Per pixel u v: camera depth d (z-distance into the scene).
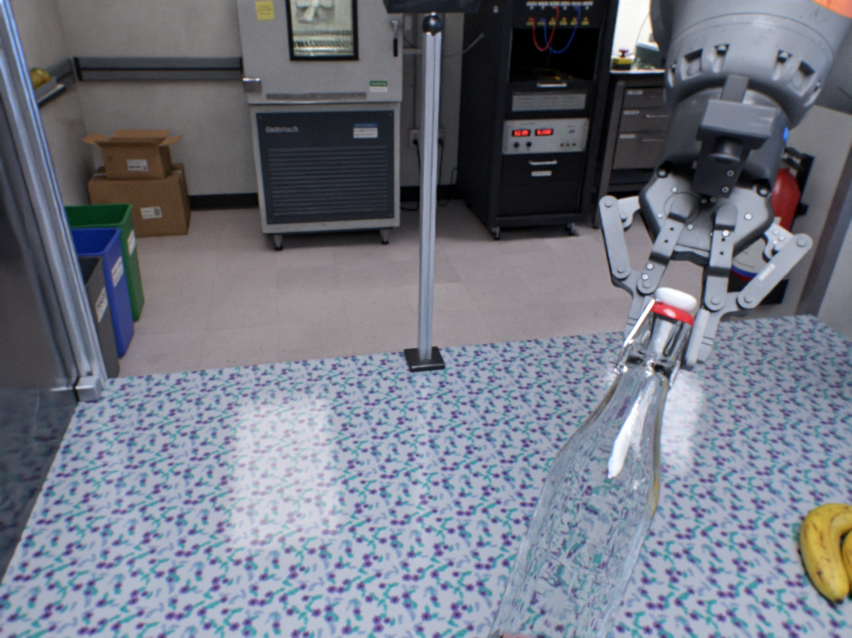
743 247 0.433
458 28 4.011
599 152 4.002
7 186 0.819
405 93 4.128
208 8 3.714
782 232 0.431
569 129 3.639
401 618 0.687
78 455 0.902
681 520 0.814
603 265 3.564
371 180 3.558
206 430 0.951
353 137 3.440
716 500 0.845
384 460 0.900
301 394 1.032
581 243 3.836
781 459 0.917
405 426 0.966
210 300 3.133
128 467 0.882
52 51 3.423
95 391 1.003
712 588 0.728
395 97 3.313
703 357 0.423
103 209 2.912
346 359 1.124
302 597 0.708
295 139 3.390
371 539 0.778
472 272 3.460
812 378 1.096
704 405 1.024
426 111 0.914
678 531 0.798
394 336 2.862
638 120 3.751
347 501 0.832
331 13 3.672
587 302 3.176
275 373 1.083
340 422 0.972
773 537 0.794
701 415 1.002
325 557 0.754
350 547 0.767
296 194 3.522
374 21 3.133
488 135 3.634
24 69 0.832
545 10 3.325
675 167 0.451
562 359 1.135
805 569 0.754
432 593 0.714
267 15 3.036
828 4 0.421
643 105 3.715
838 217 1.620
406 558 0.755
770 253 0.430
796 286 1.771
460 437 0.946
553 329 2.938
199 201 4.195
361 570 0.739
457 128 4.294
